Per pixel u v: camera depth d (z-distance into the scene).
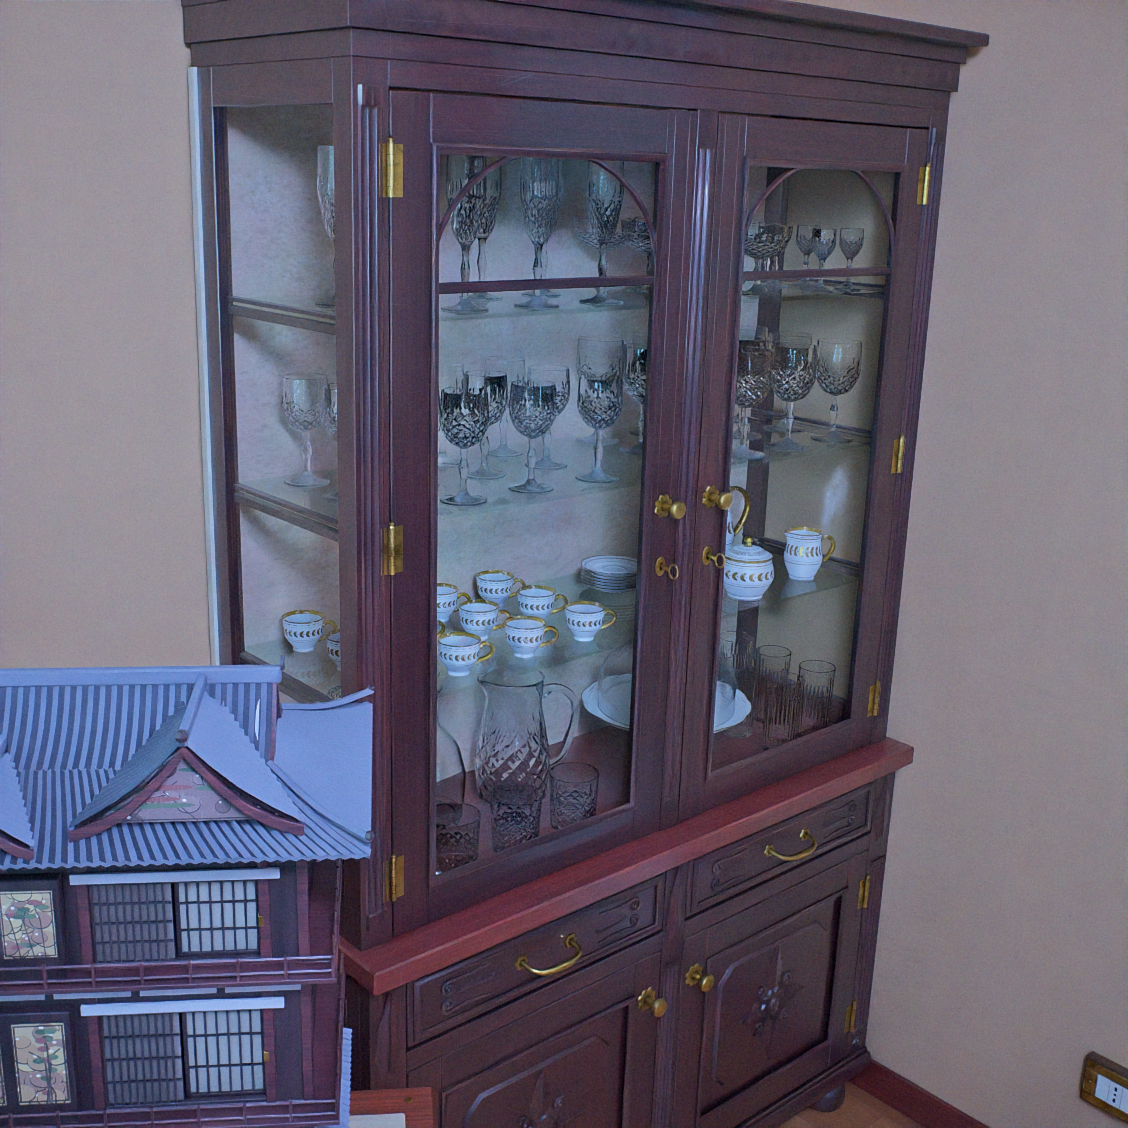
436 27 1.574
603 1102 2.218
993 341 2.340
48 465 1.801
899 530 2.445
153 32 1.762
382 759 1.777
